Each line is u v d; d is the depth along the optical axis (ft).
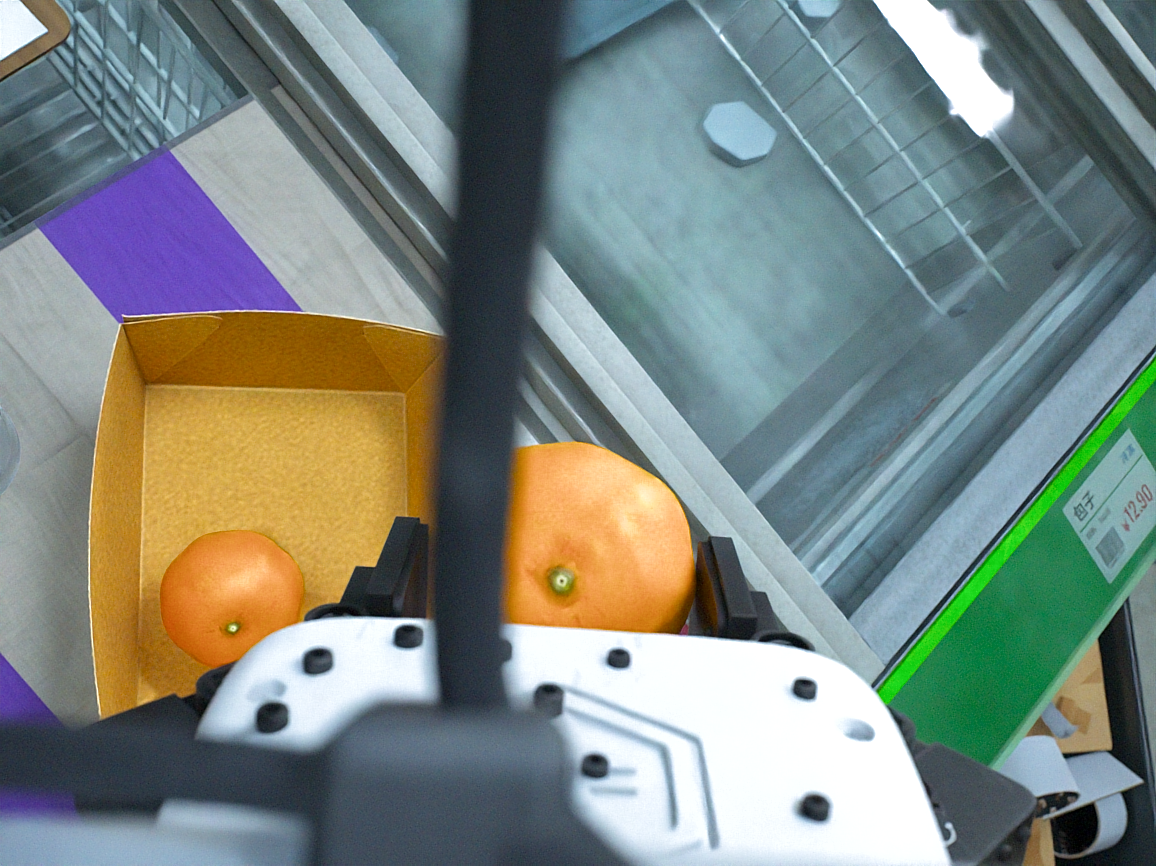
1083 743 3.446
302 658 0.529
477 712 0.172
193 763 0.172
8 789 0.178
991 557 2.009
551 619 0.715
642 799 0.443
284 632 0.552
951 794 0.574
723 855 0.184
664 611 0.738
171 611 1.482
